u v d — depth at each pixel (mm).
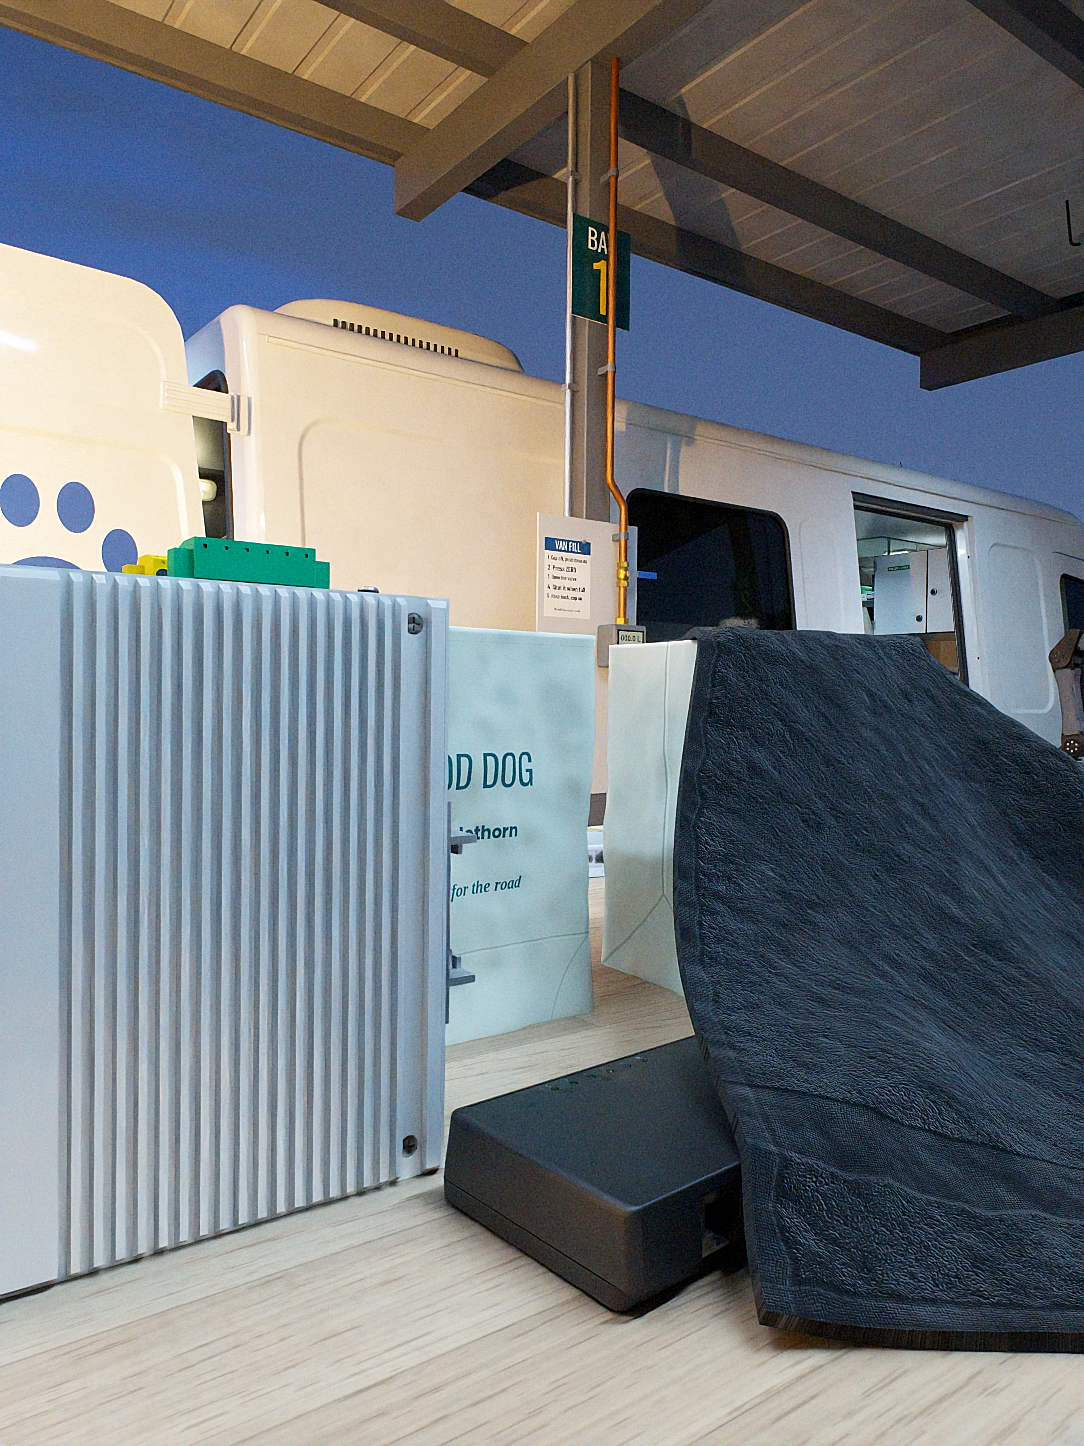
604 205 2664
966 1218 227
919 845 383
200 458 3889
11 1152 206
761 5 2850
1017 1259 217
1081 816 420
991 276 4532
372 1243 231
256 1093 237
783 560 3625
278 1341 196
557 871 399
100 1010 215
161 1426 172
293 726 242
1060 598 5002
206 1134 229
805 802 378
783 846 360
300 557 254
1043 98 3271
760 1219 211
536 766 392
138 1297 209
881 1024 292
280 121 3234
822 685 418
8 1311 204
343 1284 215
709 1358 192
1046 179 3773
